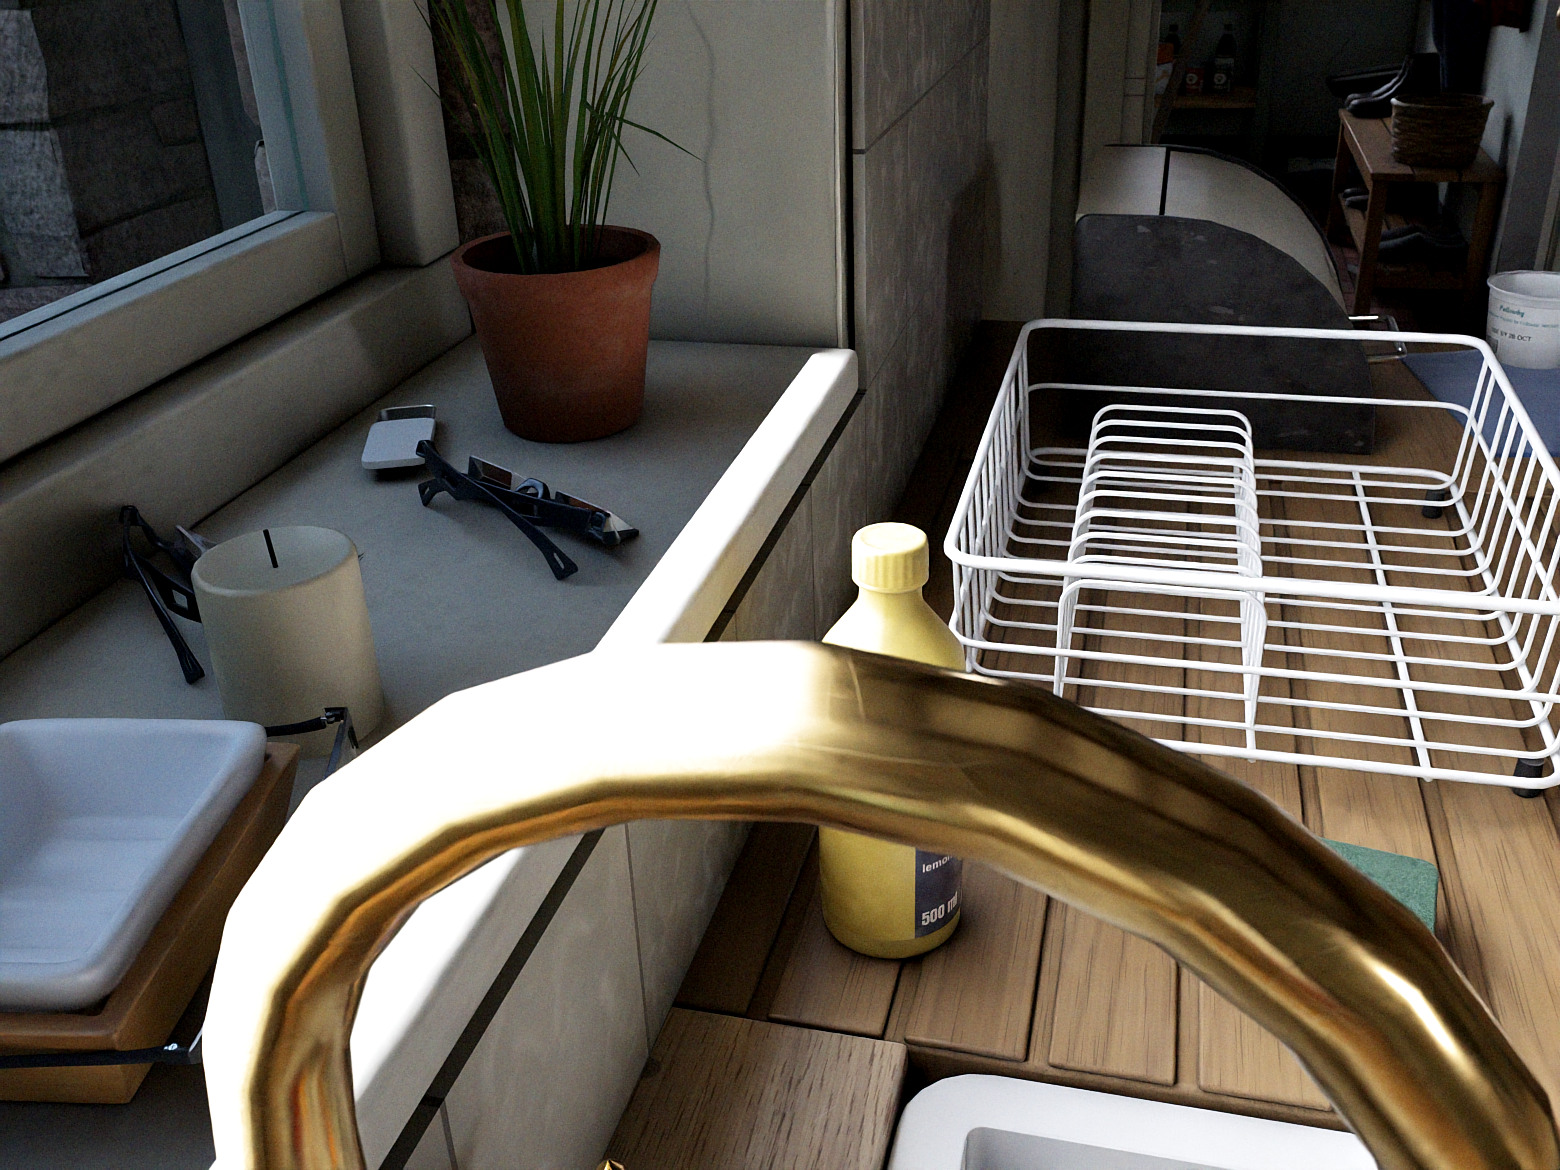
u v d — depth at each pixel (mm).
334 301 830
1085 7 2251
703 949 663
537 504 636
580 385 749
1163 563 778
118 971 352
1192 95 5988
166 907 379
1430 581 958
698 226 894
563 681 185
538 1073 486
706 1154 559
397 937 421
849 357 883
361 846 197
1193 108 6273
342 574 493
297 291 804
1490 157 4305
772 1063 599
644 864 578
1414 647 882
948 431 1232
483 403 830
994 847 170
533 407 757
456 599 611
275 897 208
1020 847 169
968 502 795
